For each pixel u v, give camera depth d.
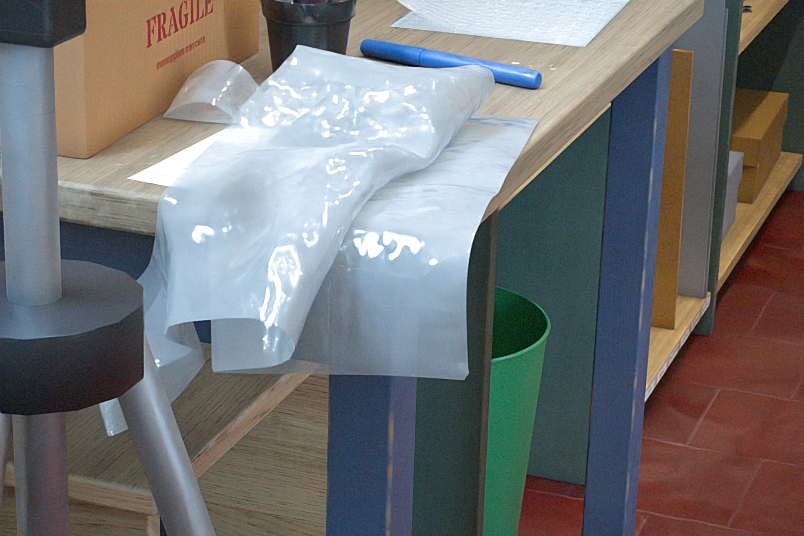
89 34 1.145
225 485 1.756
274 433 1.720
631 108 1.639
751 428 2.643
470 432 1.878
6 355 0.830
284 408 1.708
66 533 0.908
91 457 1.386
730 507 2.430
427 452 1.902
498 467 2.140
